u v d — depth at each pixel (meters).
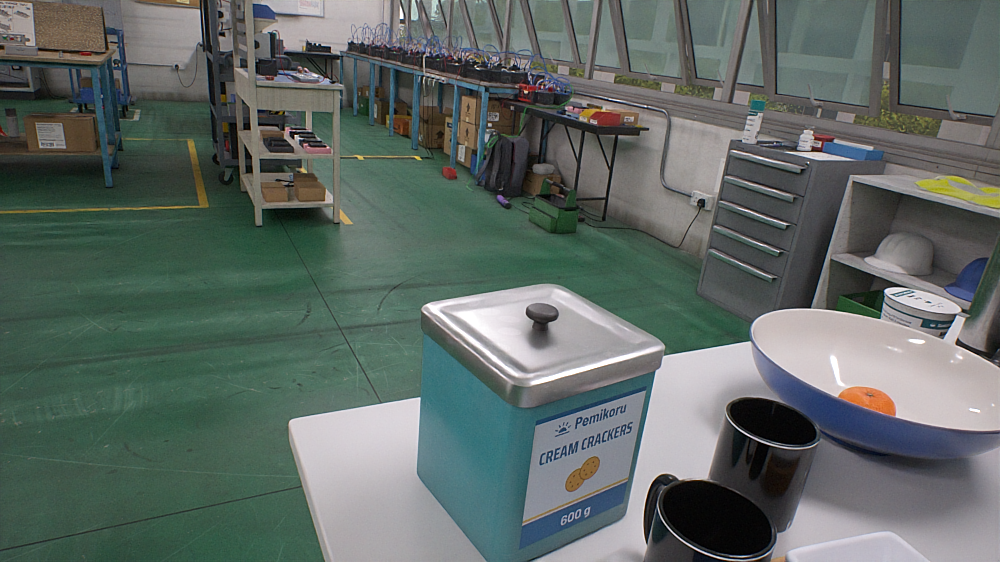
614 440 0.520
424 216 4.216
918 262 2.506
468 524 0.526
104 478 1.614
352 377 2.197
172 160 5.084
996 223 2.428
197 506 1.554
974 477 0.685
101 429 1.798
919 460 0.707
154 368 2.130
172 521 1.500
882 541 0.511
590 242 4.008
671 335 2.781
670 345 2.683
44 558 1.365
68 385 1.988
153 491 1.588
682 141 3.965
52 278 2.734
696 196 3.842
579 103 4.765
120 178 4.410
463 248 3.654
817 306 2.772
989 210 2.131
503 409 0.456
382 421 0.682
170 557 1.401
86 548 1.401
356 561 0.500
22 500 1.516
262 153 3.571
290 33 8.767
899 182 2.512
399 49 7.199
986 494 0.658
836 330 0.852
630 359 0.489
